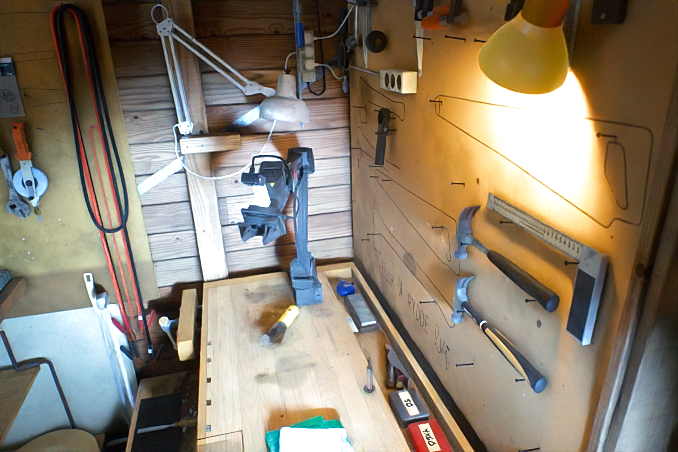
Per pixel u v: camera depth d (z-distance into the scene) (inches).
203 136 64.55
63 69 57.38
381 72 52.28
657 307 22.53
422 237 50.83
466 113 38.19
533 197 30.92
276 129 72.86
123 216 65.58
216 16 64.78
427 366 55.44
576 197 26.92
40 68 57.62
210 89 68.09
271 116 56.76
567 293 28.71
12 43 55.77
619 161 23.49
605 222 24.95
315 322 62.22
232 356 55.77
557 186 28.43
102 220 66.62
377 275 69.86
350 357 55.06
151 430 64.29
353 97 70.59
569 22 25.15
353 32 66.33
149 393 71.86
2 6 54.07
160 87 66.18
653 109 21.11
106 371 78.42
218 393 49.78
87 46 56.92
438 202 45.70
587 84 24.92
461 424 47.79
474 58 35.85
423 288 52.37
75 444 74.75
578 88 25.62
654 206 21.58
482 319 38.46
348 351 56.15
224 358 55.44
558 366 30.38
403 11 48.01
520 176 32.05
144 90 65.76
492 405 39.83
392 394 49.85
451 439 44.43
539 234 30.05
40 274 66.98
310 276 63.26
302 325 61.63
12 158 60.47
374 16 56.85
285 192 45.73
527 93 23.68
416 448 43.26
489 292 38.15
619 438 25.95
